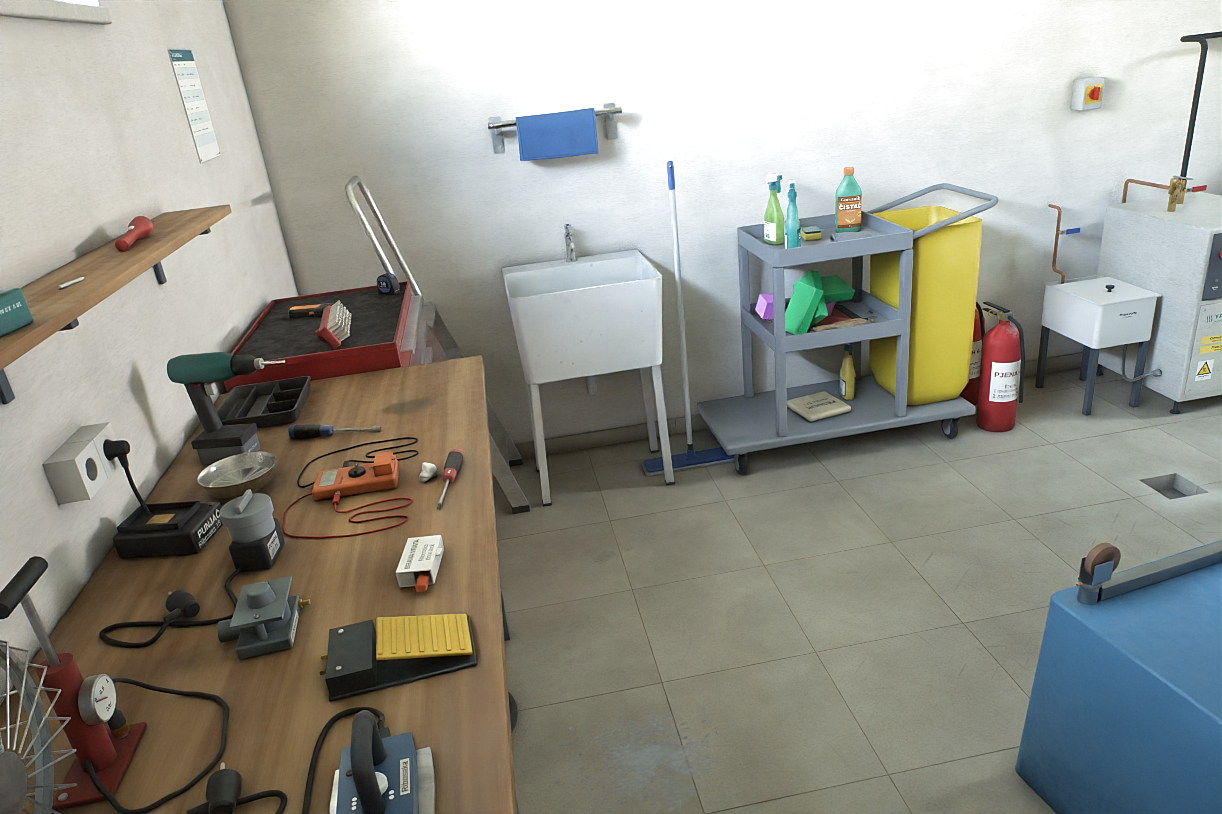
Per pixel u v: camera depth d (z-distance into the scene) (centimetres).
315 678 114.9
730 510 315.7
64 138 161.8
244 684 115.3
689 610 263.7
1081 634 169.2
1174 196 341.7
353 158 315.1
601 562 292.9
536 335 302.5
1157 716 154.7
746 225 349.5
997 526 288.5
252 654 120.3
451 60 307.7
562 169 328.9
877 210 346.7
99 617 133.7
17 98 147.2
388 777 91.7
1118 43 345.7
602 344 308.3
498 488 350.1
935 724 212.1
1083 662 170.0
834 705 221.3
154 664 121.3
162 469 181.9
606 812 197.9
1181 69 354.3
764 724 217.8
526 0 304.2
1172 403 358.6
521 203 331.3
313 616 128.1
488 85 313.0
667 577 280.9
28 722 71.1
